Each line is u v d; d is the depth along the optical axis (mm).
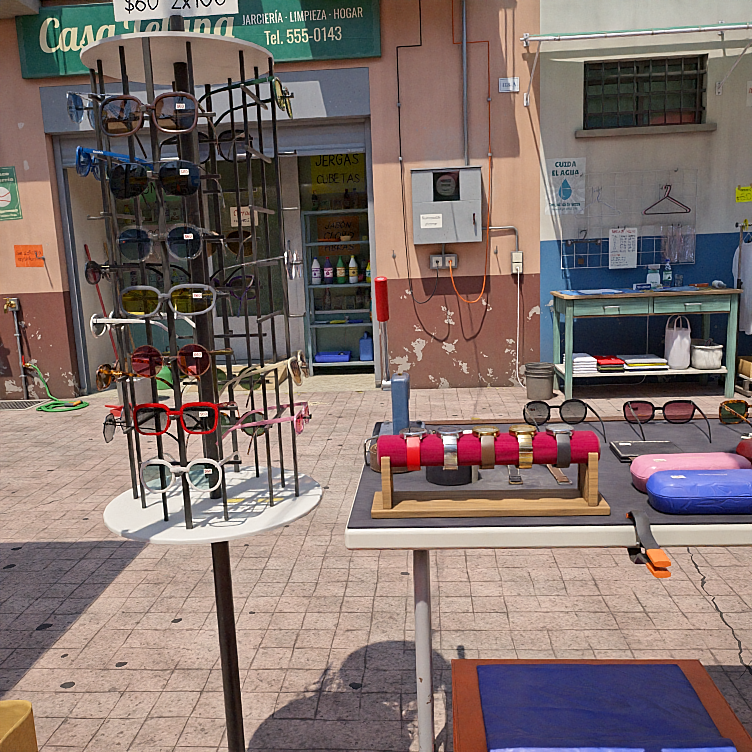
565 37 4101
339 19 5323
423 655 1018
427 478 1126
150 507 1238
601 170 5437
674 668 1410
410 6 5329
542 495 1008
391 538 949
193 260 1195
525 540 937
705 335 5431
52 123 5664
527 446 953
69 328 5995
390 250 5653
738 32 5204
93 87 1162
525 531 935
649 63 5374
